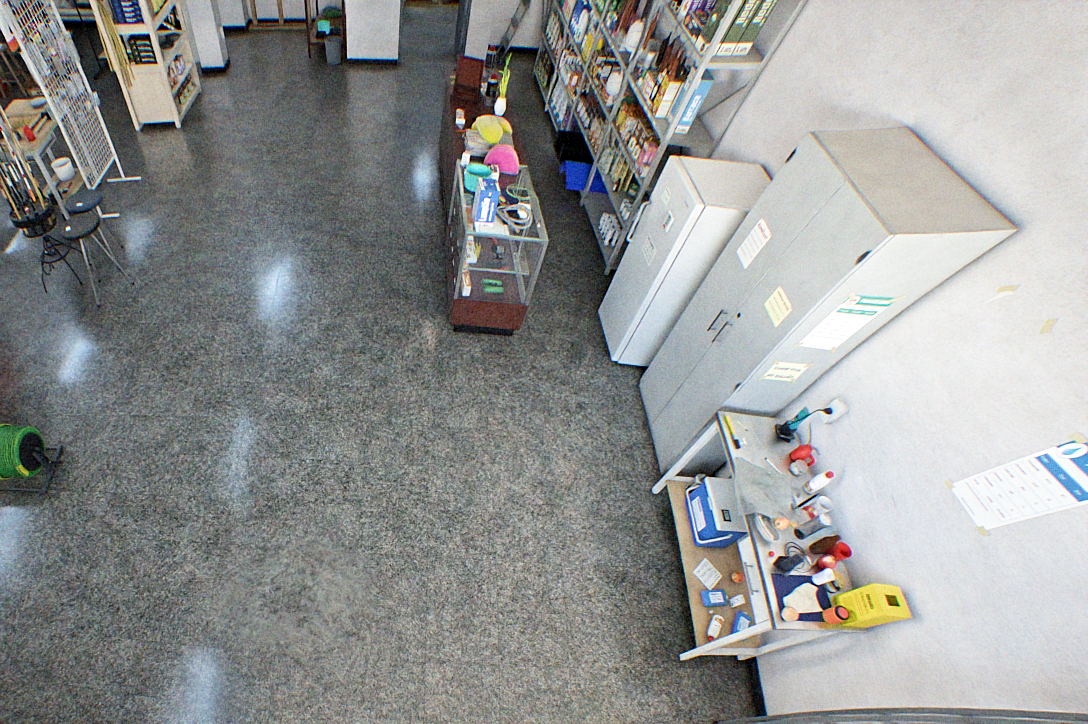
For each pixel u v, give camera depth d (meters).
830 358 2.142
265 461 3.348
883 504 1.933
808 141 1.944
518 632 2.852
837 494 2.162
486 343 3.780
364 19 5.779
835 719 1.866
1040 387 1.520
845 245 1.763
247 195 4.718
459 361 3.700
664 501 3.196
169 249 4.360
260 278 4.130
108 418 3.529
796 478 2.286
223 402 3.562
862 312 1.897
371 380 3.625
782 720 2.111
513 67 6.266
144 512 3.202
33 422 3.539
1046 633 1.478
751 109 2.744
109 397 3.613
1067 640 1.444
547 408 3.516
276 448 3.389
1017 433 1.554
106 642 2.846
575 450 3.366
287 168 4.941
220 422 3.488
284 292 4.044
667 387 3.165
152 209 4.678
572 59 4.951
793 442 2.383
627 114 3.638
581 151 4.700
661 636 2.814
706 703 2.635
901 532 1.856
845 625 1.949
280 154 5.086
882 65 2.065
